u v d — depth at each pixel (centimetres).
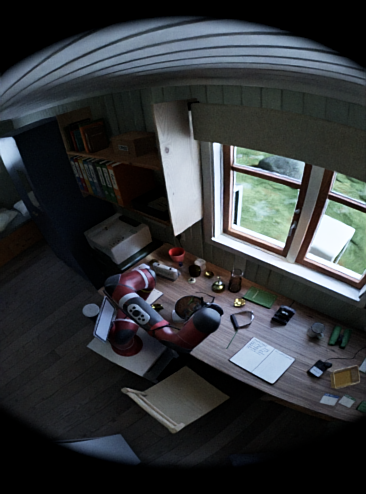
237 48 31.5
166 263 180.3
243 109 78.0
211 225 150.8
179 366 180.5
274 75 55.8
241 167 117.7
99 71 55.8
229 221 150.5
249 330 132.7
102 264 205.2
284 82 62.5
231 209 144.5
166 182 108.5
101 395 156.1
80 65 42.3
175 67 58.1
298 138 73.9
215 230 153.1
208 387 127.6
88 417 135.5
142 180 146.6
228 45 29.9
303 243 123.7
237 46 30.5
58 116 124.5
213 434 123.8
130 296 90.6
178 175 112.0
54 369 173.8
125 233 186.0
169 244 196.3
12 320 216.6
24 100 91.8
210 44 30.3
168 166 103.8
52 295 246.5
